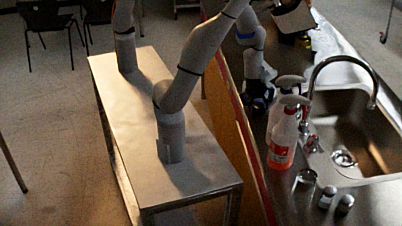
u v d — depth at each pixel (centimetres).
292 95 109.4
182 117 128.5
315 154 129.6
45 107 317.6
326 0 500.2
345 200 102.1
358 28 422.1
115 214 223.5
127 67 189.5
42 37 435.7
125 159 141.4
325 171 122.6
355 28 422.1
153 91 124.2
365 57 363.5
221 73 219.7
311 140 127.8
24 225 217.4
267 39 203.8
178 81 115.9
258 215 146.3
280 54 189.5
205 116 296.6
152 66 195.8
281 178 122.0
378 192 112.7
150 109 165.9
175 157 136.6
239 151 179.5
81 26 453.1
